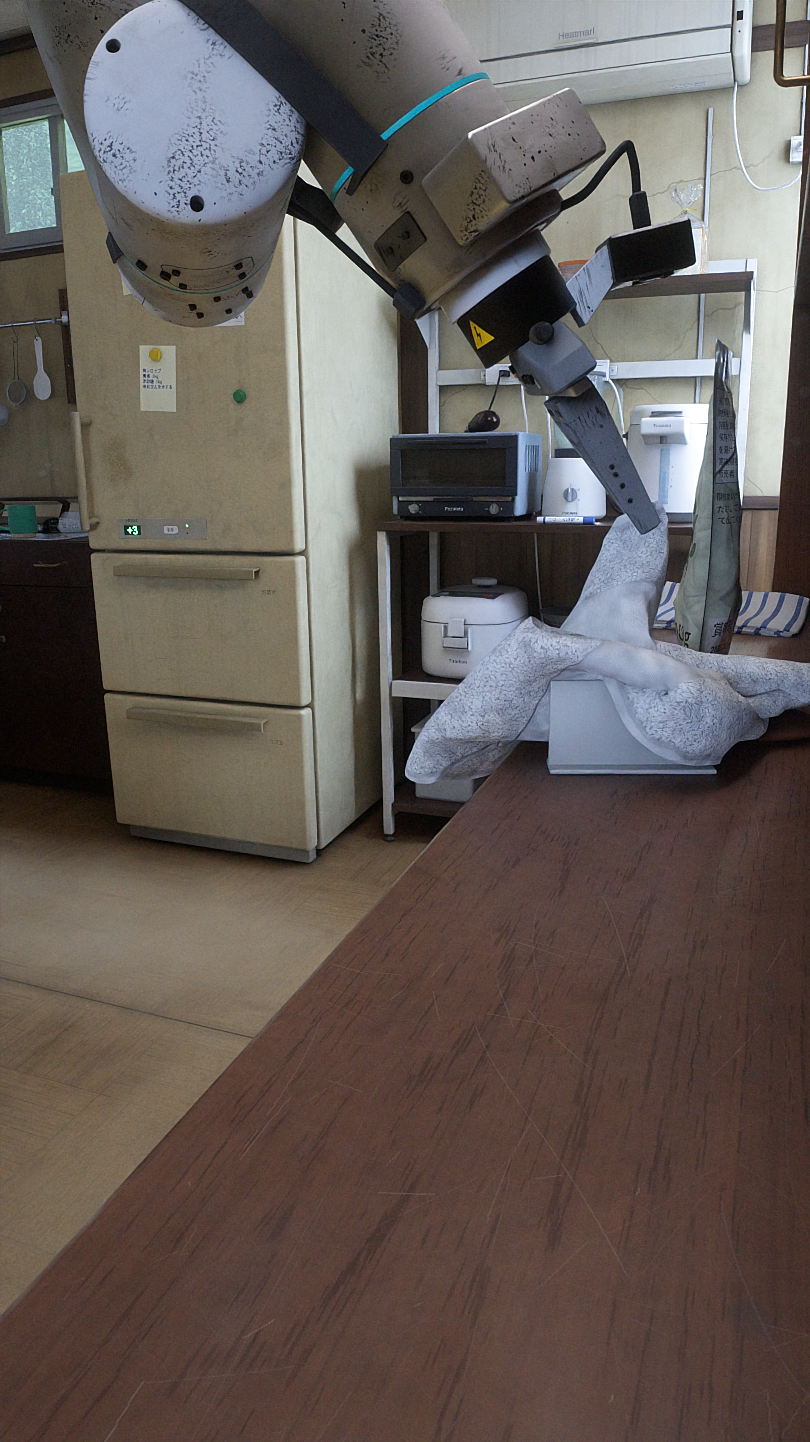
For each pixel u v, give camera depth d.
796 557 1.030
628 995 0.289
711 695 0.455
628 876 0.372
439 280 0.456
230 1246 0.197
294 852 2.566
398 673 3.007
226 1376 0.167
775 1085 0.245
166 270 0.493
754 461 2.560
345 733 2.655
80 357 2.375
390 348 2.728
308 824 2.488
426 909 0.347
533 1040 0.268
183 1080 1.677
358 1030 0.274
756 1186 0.211
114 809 3.012
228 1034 1.814
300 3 0.411
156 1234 0.200
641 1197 0.208
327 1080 0.251
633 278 0.472
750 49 2.275
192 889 2.439
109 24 0.481
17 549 2.962
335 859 2.612
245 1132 0.232
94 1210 1.376
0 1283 1.245
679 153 2.430
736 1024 0.273
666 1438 0.154
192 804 2.605
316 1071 0.255
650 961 0.308
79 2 0.477
